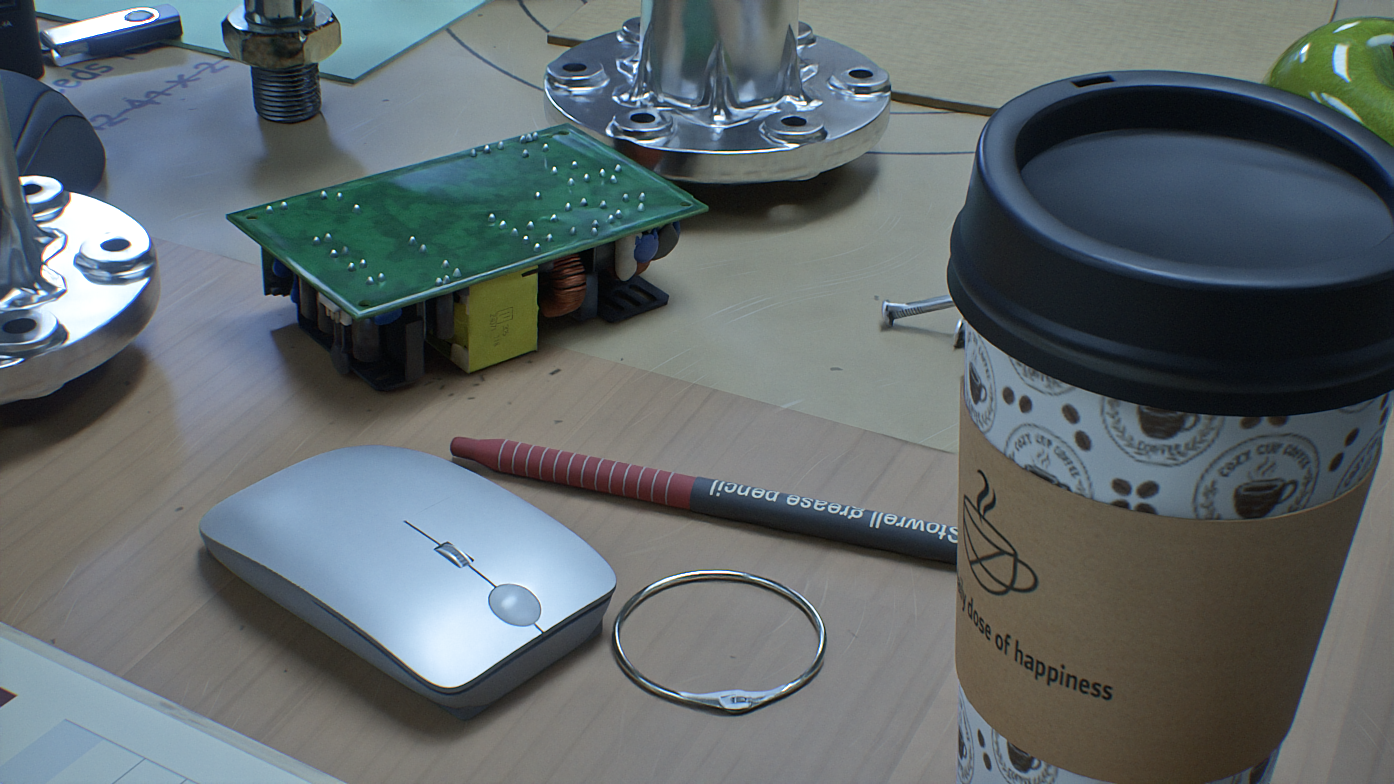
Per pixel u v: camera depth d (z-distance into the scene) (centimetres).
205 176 70.4
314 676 46.8
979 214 35.1
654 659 47.7
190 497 53.1
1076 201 35.6
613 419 57.0
